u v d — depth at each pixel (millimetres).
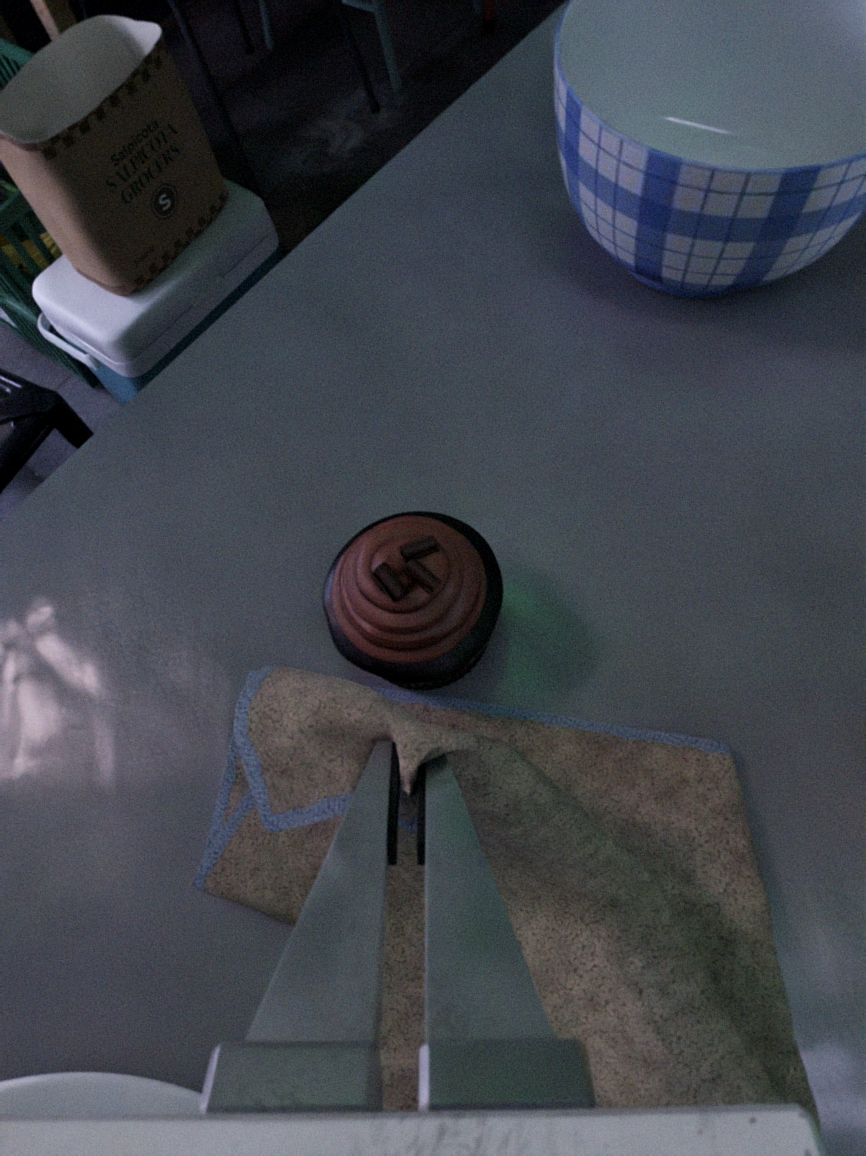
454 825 174
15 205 1196
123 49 1086
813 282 356
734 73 361
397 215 397
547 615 301
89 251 1091
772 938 242
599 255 374
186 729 295
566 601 303
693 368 342
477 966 144
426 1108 122
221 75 1913
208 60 1944
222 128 1828
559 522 317
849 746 271
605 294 364
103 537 334
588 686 288
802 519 308
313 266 388
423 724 198
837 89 339
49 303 1191
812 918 250
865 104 329
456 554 257
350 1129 106
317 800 205
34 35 1810
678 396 337
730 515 312
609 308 360
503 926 152
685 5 340
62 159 965
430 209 397
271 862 261
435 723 285
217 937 264
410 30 1921
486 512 322
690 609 297
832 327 345
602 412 337
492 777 206
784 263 303
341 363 361
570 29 313
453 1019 136
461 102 429
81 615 319
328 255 390
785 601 295
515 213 391
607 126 273
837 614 291
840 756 270
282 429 349
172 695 301
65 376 1555
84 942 267
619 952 235
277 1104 122
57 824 285
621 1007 231
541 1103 122
